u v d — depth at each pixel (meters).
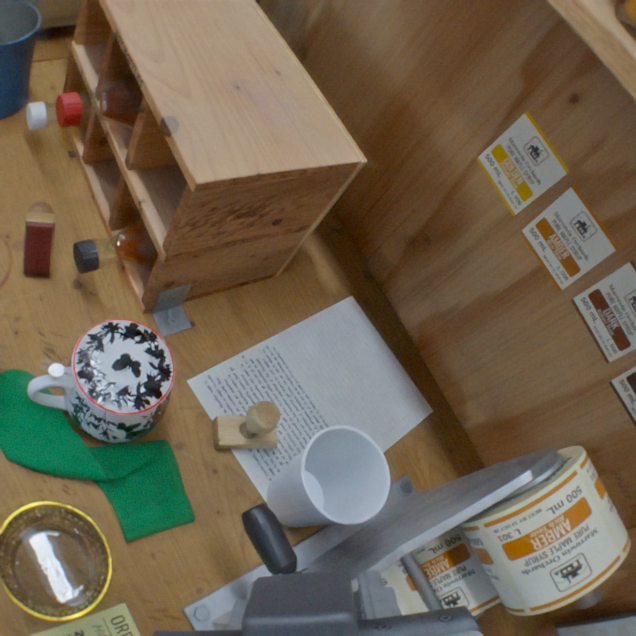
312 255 0.703
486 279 0.604
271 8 0.742
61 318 0.510
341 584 0.156
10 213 0.530
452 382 0.685
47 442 0.445
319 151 0.474
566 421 0.569
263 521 0.352
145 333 0.449
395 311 0.728
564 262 0.523
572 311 0.531
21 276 0.507
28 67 0.549
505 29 0.492
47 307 0.508
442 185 0.614
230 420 0.522
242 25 0.517
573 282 0.522
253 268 0.598
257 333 0.610
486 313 0.616
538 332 0.570
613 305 0.494
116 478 0.455
